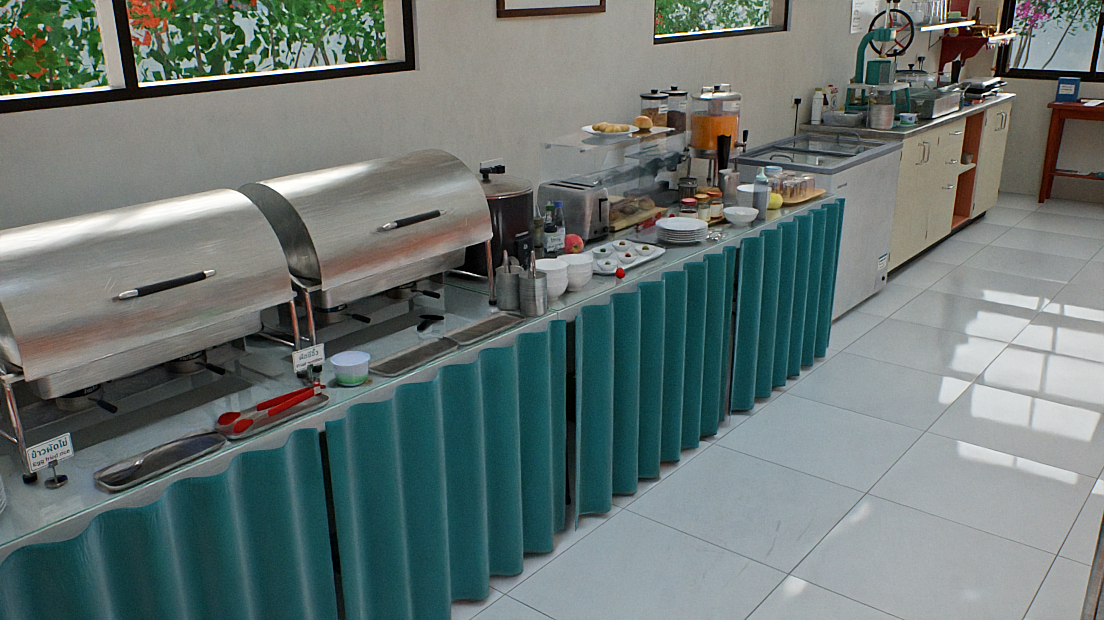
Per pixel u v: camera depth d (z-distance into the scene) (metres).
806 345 4.224
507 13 3.359
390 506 2.312
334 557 2.815
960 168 6.228
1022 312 4.983
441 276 2.885
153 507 1.803
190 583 1.966
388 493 2.299
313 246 2.280
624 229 3.697
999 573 2.816
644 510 3.169
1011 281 5.486
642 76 4.125
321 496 2.163
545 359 2.679
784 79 5.187
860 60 5.417
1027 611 2.649
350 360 2.337
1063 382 4.126
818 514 3.135
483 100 3.384
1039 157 7.511
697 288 3.319
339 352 2.504
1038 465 3.432
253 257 2.155
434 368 2.420
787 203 4.021
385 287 2.539
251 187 2.380
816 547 2.954
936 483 3.318
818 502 3.206
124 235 1.993
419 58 3.109
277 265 2.197
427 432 2.367
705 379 3.549
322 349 2.301
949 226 6.133
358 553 2.328
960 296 5.240
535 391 2.705
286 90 2.741
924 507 3.169
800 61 5.294
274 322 2.684
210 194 2.233
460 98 3.293
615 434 3.145
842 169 4.467
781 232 3.719
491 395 2.592
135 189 2.450
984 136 6.332
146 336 1.968
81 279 1.881
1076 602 2.683
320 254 2.287
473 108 3.353
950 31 6.736
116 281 1.925
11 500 1.803
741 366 3.772
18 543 1.673
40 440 2.039
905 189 5.316
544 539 2.876
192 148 2.550
